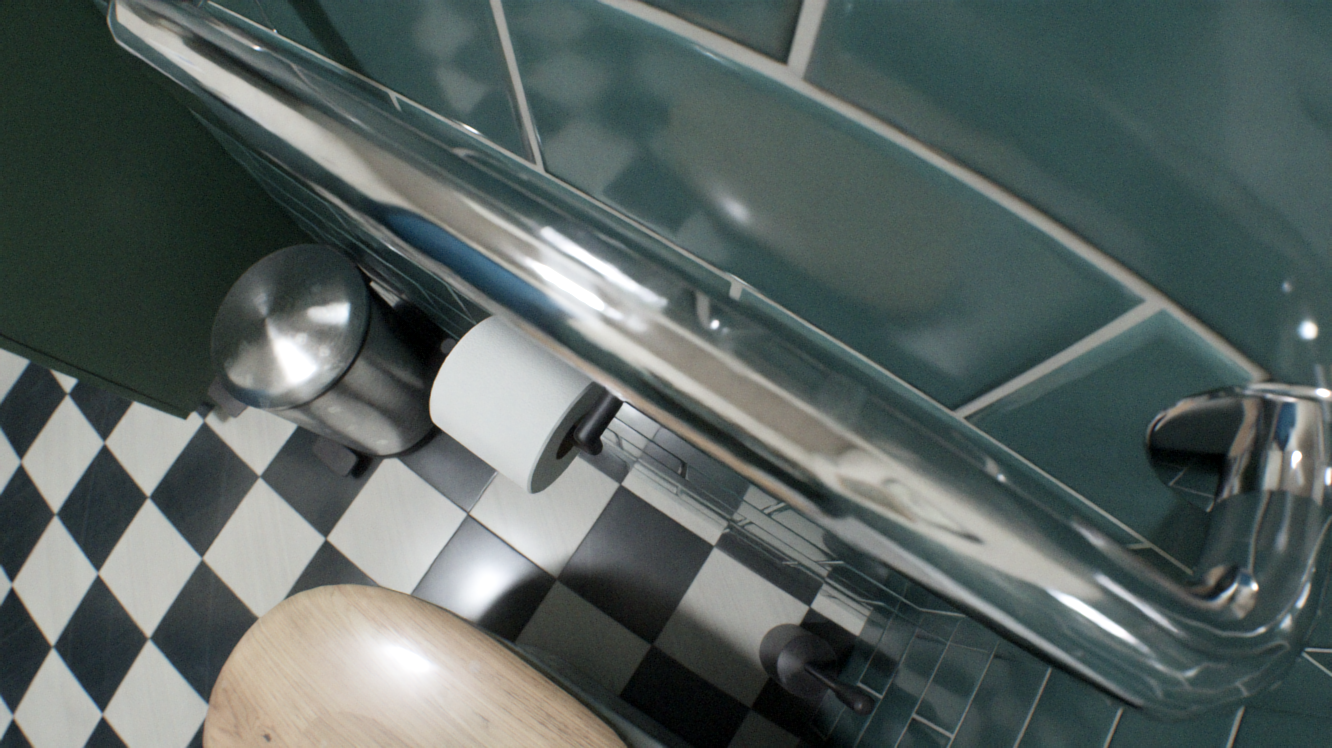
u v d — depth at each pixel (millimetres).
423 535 959
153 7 139
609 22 138
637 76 151
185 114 638
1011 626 99
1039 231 117
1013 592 95
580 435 349
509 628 915
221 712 458
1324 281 78
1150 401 133
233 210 792
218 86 129
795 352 108
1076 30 77
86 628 857
